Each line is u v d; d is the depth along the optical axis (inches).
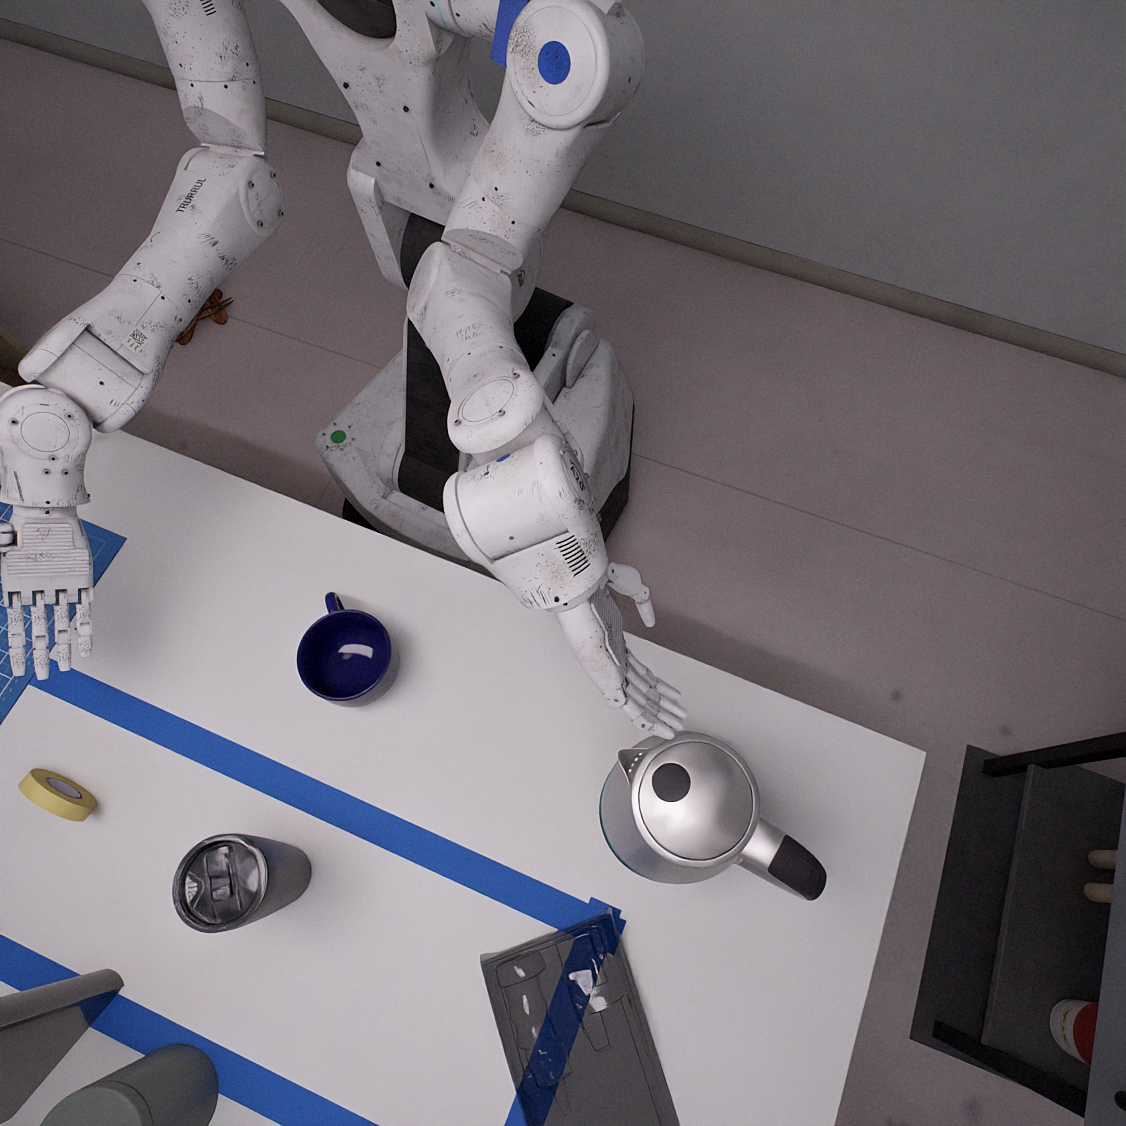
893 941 58.47
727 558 69.47
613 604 25.56
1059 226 65.04
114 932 33.28
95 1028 31.99
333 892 33.92
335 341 77.42
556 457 20.68
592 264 81.16
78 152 86.07
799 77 61.79
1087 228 64.30
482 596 38.85
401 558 39.54
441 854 34.50
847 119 63.45
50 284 79.59
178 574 39.12
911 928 58.80
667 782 26.29
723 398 75.45
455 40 28.87
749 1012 32.40
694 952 33.19
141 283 30.93
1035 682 65.68
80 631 32.16
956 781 62.71
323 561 39.44
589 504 22.06
